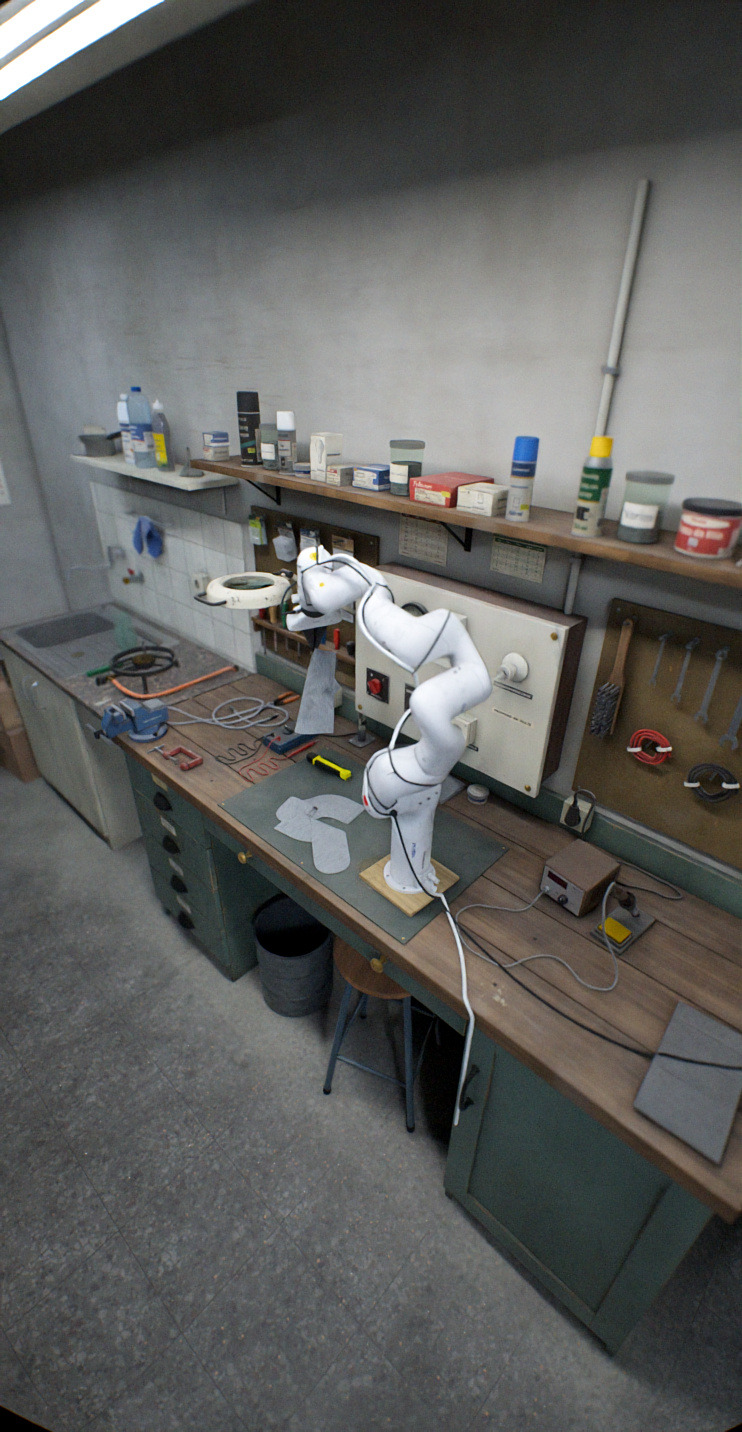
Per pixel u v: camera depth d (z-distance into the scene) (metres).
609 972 1.287
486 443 1.456
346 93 1.380
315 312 1.660
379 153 1.379
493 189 1.243
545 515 1.335
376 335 1.556
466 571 1.627
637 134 1.052
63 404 2.831
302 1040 2.066
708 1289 1.515
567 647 1.406
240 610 2.412
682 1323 1.456
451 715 1.113
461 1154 1.498
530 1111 1.250
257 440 1.791
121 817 2.803
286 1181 1.704
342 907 1.424
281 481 1.665
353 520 1.839
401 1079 1.961
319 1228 1.612
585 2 1.027
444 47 1.208
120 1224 1.604
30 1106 1.854
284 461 1.696
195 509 2.392
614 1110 1.044
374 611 1.167
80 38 0.755
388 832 1.652
